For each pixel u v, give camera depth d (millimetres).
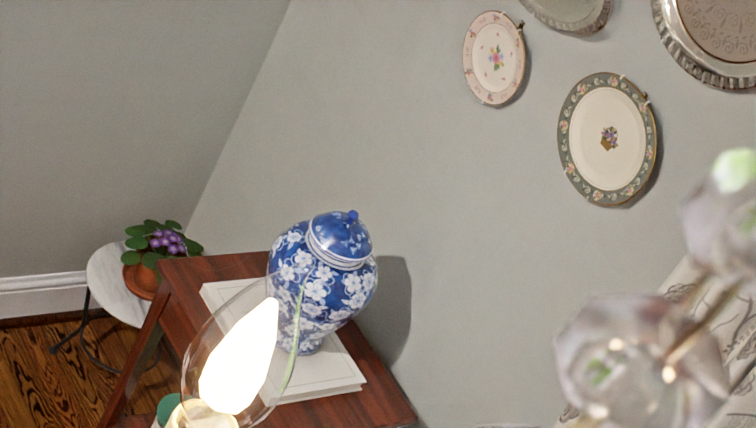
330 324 2456
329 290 2400
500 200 2460
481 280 2508
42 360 3126
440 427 2614
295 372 2496
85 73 2763
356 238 2410
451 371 2583
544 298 2389
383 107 2697
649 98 2193
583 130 2282
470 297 2533
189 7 2778
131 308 2938
